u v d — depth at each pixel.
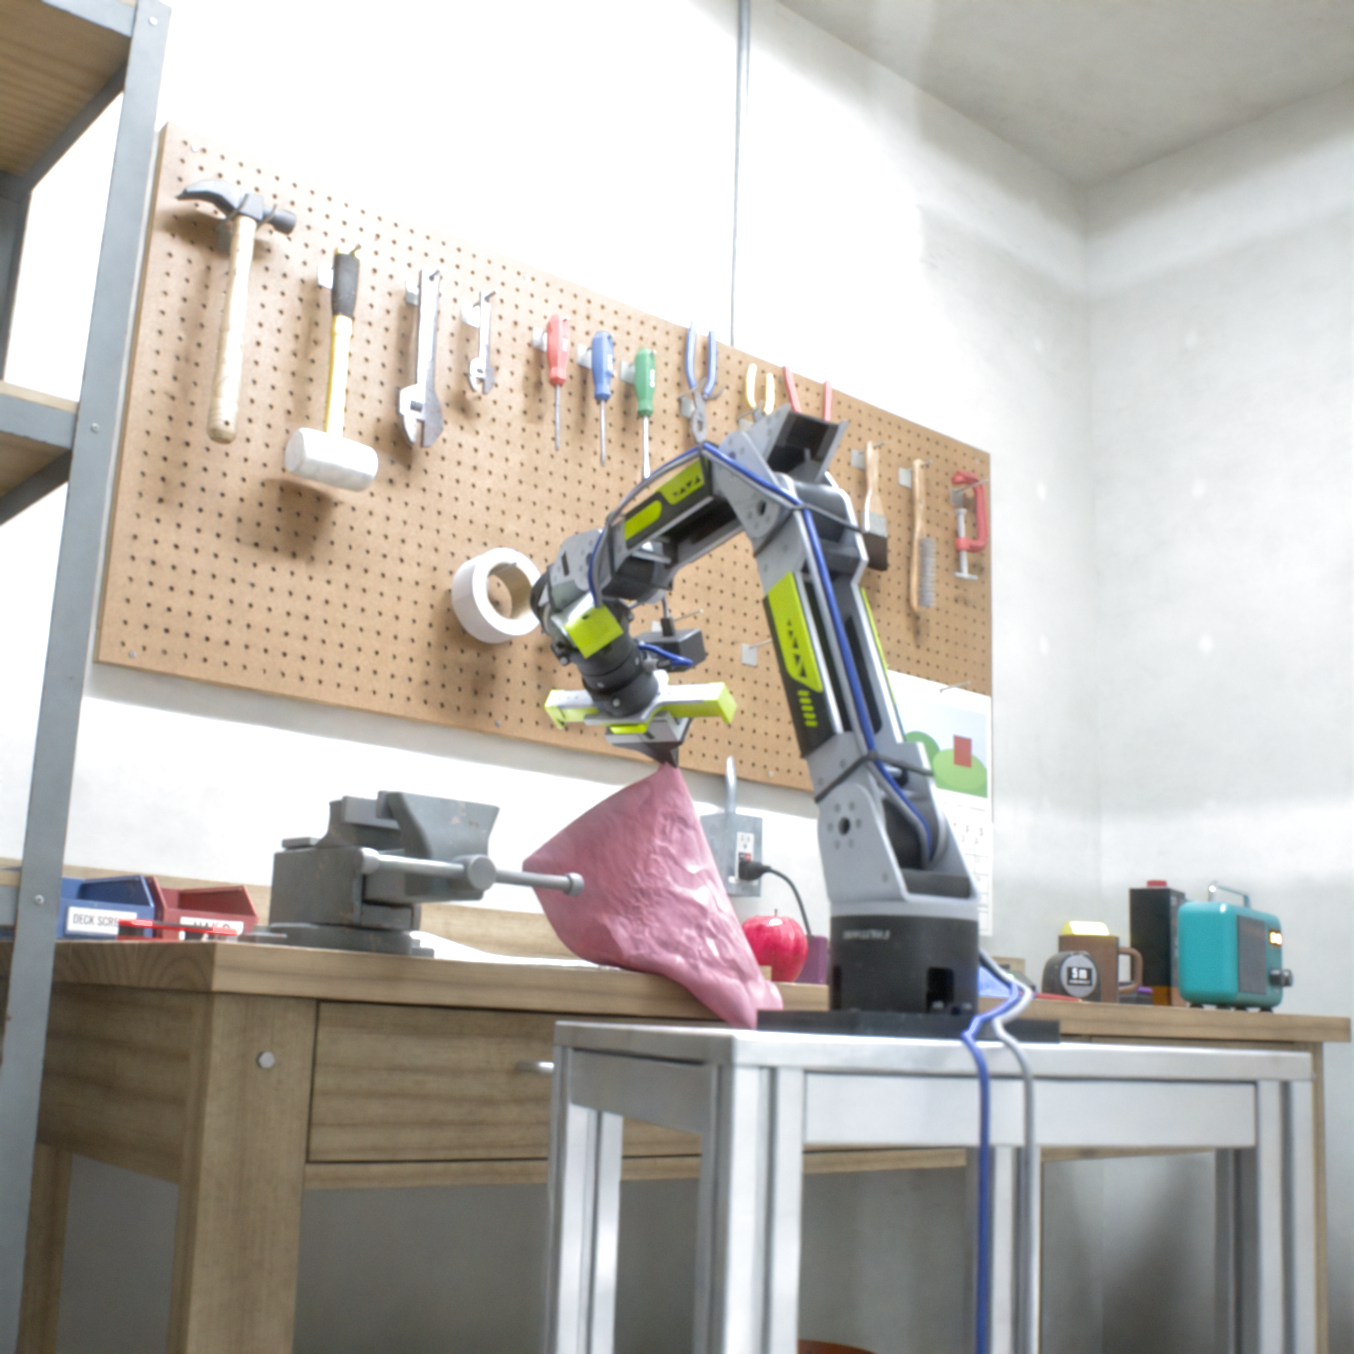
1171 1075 0.847
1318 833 2.591
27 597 1.701
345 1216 1.842
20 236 1.724
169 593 1.782
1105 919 2.888
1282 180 2.841
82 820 1.708
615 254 2.332
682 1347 2.134
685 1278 2.154
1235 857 2.704
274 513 1.882
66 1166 1.569
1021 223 3.040
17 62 1.525
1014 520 2.883
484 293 2.088
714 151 2.502
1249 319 2.854
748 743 2.334
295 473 1.849
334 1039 1.236
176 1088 1.205
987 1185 0.763
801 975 1.939
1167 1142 0.841
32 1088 1.241
